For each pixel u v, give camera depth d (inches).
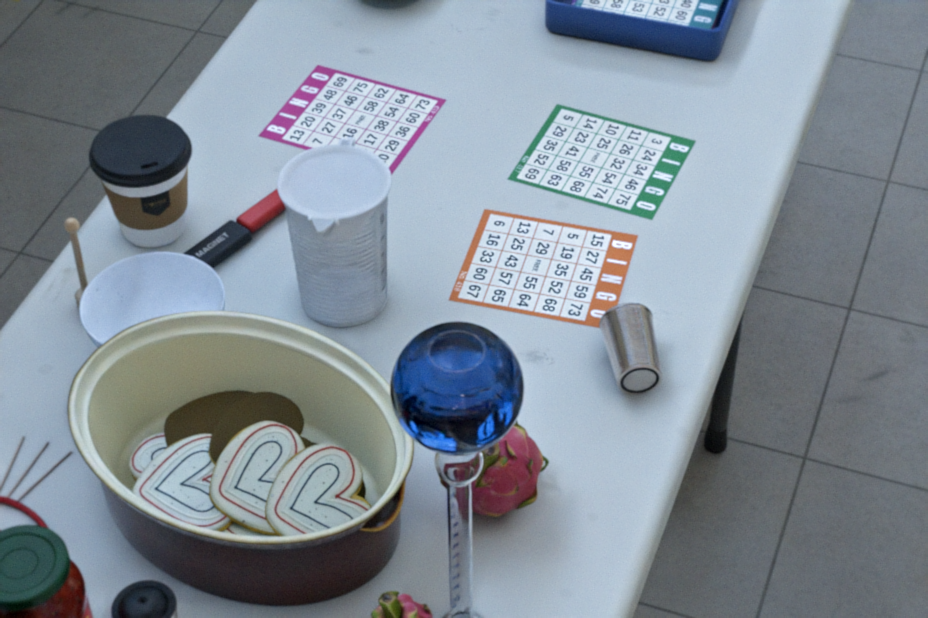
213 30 120.76
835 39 70.73
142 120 60.89
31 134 112.89
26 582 44.92
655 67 69.19
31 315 59.71
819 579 87.08
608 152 65.48
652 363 55.82
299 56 70.01
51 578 44.94
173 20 121.65
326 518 51.36
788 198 107.51
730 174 64.51
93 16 122.10
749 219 62.73
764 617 85.50
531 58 69.72
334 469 52.21
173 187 60.14
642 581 52.32
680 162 65.02
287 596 50.59
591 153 65.46
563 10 69.78
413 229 62.58
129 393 54.56
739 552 88.33
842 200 107.31
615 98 67.82
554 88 68.32
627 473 54.40
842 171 109.26
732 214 62.93
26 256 104.66
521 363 57.81
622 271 60.87
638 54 69.82
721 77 68.68
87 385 52.85
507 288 60.34
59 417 56.37
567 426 55.81
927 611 85.65
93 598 51.29
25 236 105.93
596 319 59.21
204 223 62.95
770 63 69.28
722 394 89.90
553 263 61.21
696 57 69.30
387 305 59.84
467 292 60.23
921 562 87.75
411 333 58.87
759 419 94.67
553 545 52.45
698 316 59.27
